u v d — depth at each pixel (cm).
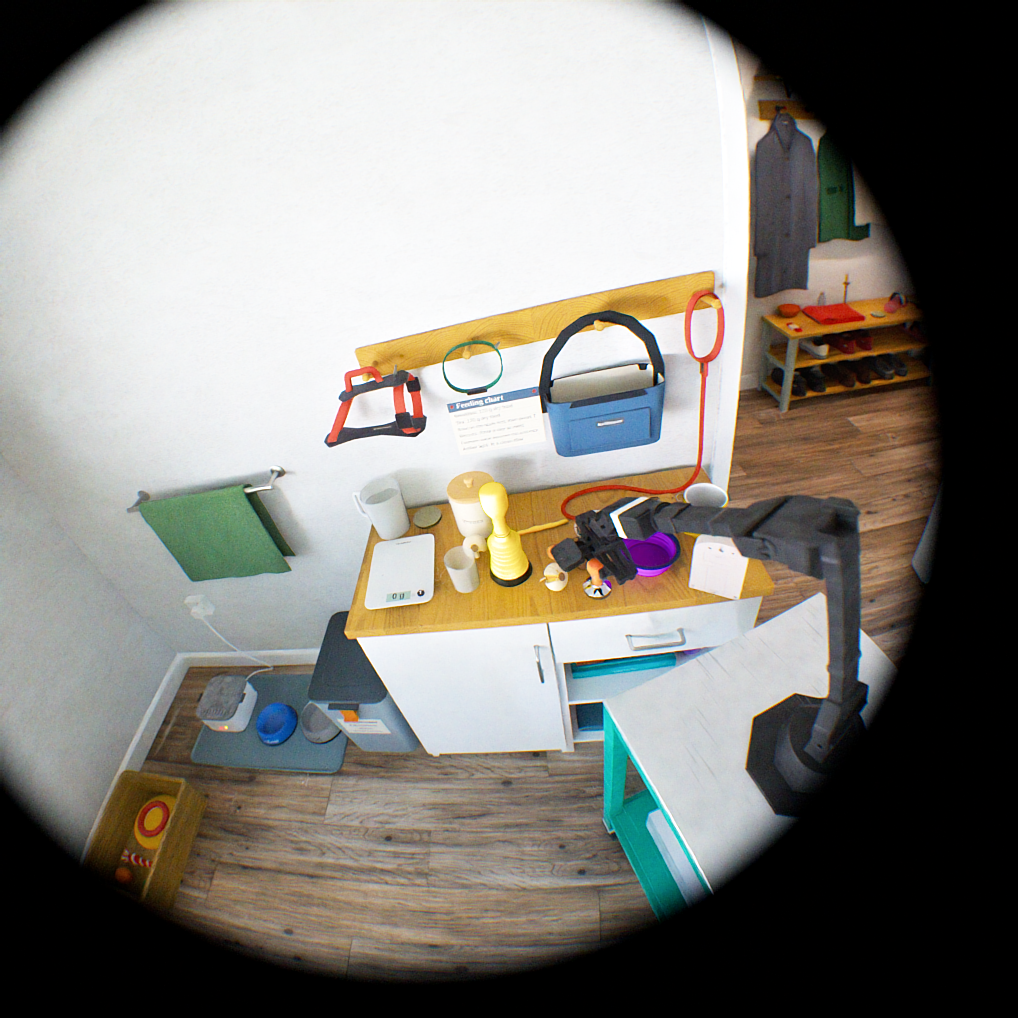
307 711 172.9
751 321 244.5
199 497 133.2
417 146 84.5
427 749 142.8
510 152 83.5
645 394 93.5
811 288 228.6
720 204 83.6
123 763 165.1
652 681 75.2
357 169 87.9
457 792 139.0
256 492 135.6
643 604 90.1
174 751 175.3
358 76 78.2
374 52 75.6
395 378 102.1
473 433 120.8
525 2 68.3
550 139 81.3
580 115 78.3
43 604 150.5
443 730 133.2
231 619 184.9
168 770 168.5
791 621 75.0
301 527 148.6
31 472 148.5
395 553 119.7
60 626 155.1
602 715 136.3
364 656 143.1
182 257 101.3
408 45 74.5
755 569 88.0
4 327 115.9
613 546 83.4
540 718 123.4
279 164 88.5
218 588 173.3
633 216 87.4
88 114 83.7
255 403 122.6
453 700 121.6
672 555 95.0
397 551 120.1
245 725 176.5
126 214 96.3
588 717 136.5
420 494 135.2
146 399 125.5
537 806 129.2
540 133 80.9
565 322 99.8
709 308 95.8
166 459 137.7
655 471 122.0
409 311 103.9
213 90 80.9
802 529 43.8
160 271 103.7
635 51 70.6
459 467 128.0
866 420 214.3
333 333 108.8
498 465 126.2
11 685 131.8
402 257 97.2
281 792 152.4
